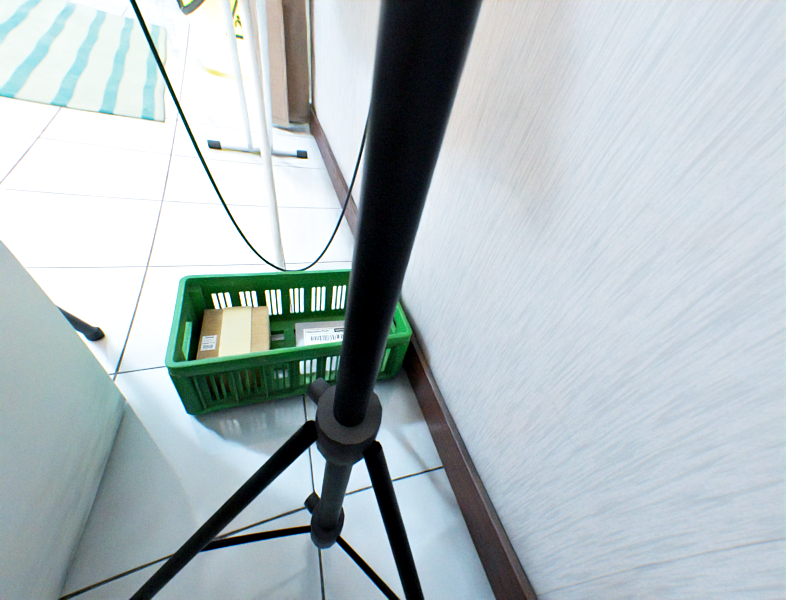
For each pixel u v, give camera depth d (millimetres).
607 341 306
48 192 954
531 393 395
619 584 333
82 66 1544
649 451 288
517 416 422
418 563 504
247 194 1136
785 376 221
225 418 599
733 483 248
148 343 682
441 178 543
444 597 487
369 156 107
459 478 547
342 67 1051
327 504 340
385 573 491
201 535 304
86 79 1468
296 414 621
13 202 904
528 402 401
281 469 253
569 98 327
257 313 658
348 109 1032
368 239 124
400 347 623
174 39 2105
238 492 278
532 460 408
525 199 378
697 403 256
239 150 1335
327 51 1212
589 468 339
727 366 240
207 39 1764
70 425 452
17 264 393
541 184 358
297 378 607
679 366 262
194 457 552
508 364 426
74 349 467
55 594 435
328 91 1262
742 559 252
